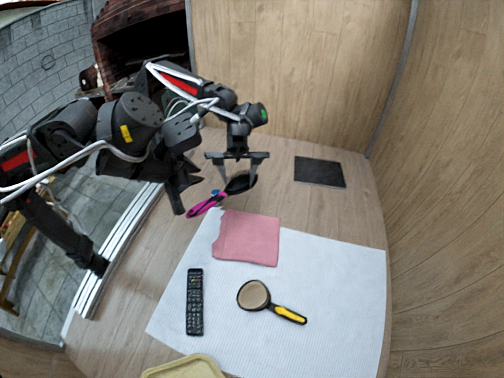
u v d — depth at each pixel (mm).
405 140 539
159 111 200
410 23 382
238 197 688
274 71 736
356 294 440
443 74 300
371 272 483
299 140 964
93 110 171
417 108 459
